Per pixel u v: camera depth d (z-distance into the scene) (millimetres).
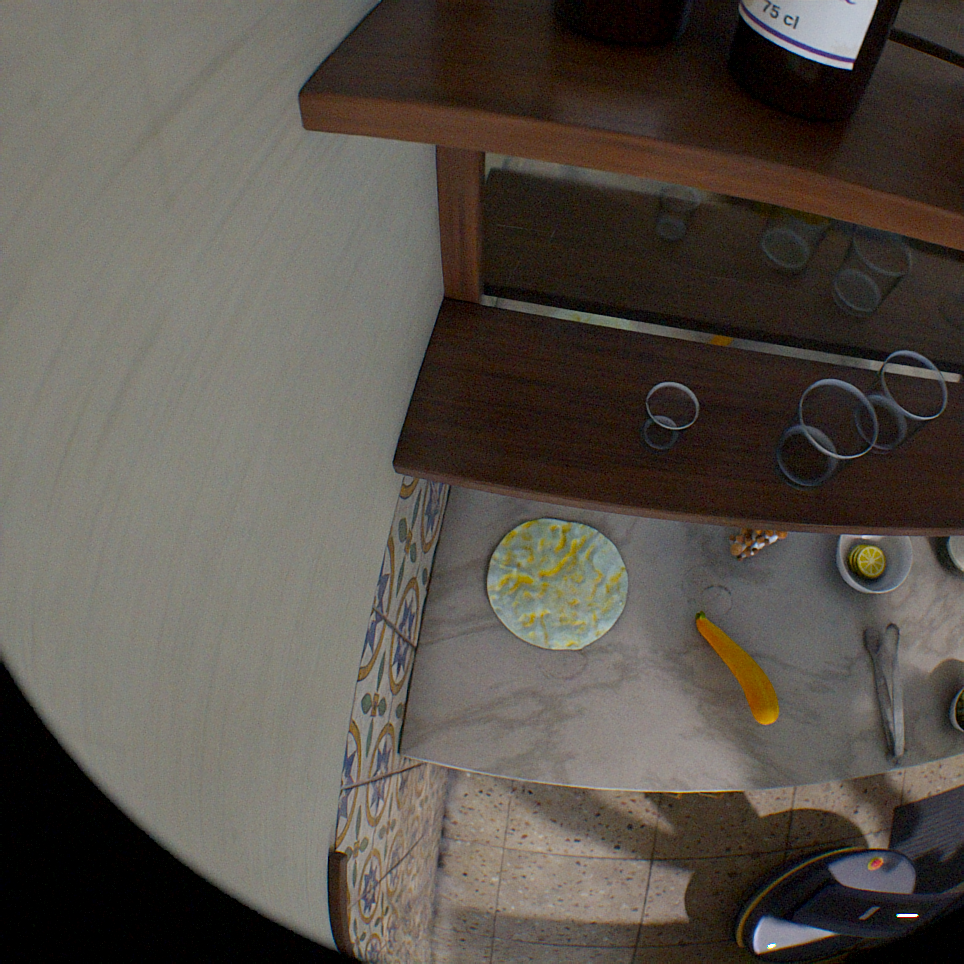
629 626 797
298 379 311
